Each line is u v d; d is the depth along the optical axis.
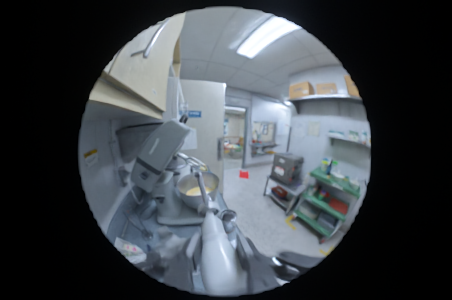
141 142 0.398
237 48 0.860
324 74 0.649
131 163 0.467
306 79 1.011
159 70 0.222
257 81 1.839
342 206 0.478
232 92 2.324
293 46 0.537
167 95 0.394
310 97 0.895
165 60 0.244
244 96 2.478
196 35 0.568
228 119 6.617
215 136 1.214
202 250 0.061
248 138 2.890
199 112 1.058
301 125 1.350
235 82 1.994
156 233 0.270
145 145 0.267
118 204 0.253
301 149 1.405
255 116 2.749
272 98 2.763
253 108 2.638
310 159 1.244
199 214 0.109
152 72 0.176
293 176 1.257
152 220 0.332
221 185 1.454
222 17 0.293
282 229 0.947
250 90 2.420
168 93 0.393
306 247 0.525
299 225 0.924
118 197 0.272
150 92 0.200
